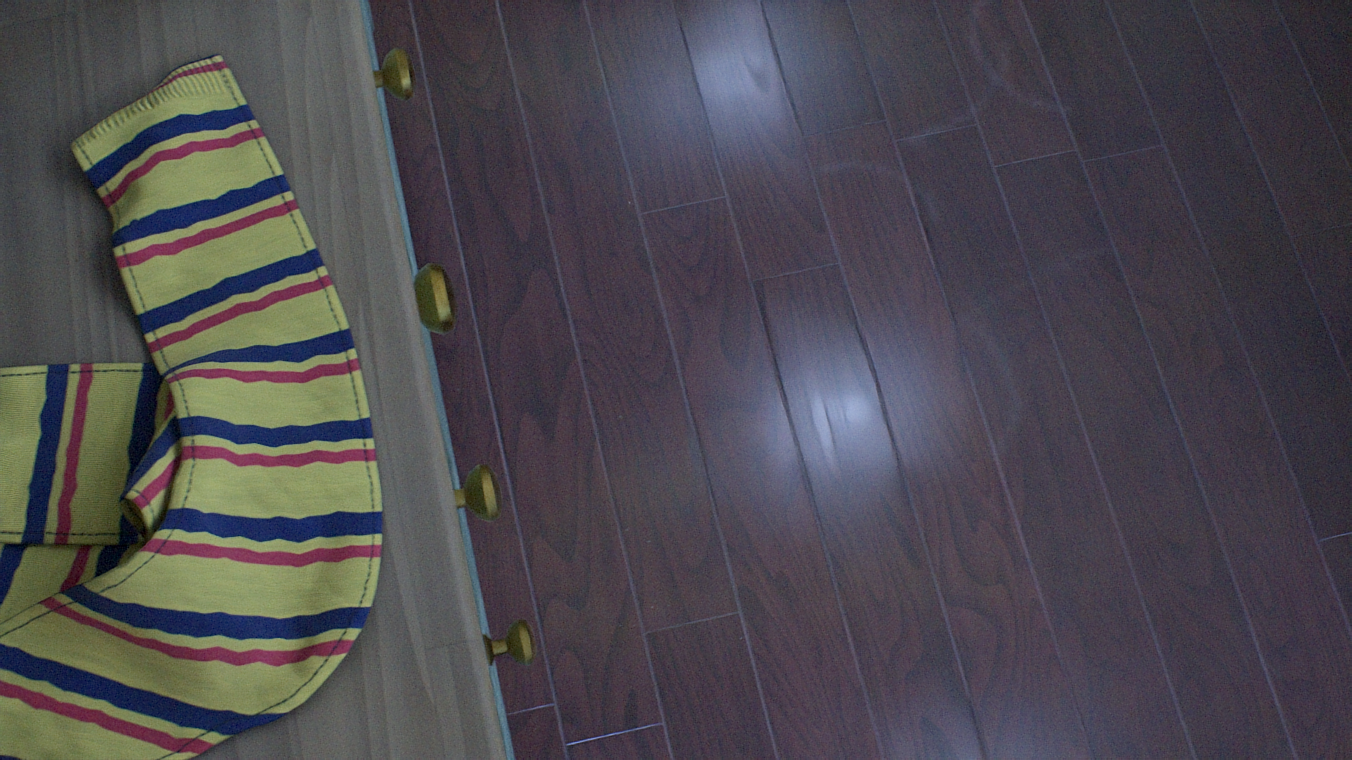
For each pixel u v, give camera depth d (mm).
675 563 1554
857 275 1664
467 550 1397
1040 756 1484
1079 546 1557
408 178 1709
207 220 699
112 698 624
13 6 746
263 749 620
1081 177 1704
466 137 1726
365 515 650
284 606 637
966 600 1538
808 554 1556
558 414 1610
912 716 1498
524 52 1765
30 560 645
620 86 1748
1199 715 1496
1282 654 1516
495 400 1616
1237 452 1591
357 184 710
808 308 1651
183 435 635
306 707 626
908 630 1528
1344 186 1699
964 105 1737
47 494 653
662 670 1516
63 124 722
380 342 682
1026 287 1658
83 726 619
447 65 1759
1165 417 1605
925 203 1694
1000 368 1625
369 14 1749
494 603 1541
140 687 626
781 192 1699
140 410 668
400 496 657
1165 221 1685
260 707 622
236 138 713
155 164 698
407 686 629
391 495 657
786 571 1550
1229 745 1485
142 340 683
